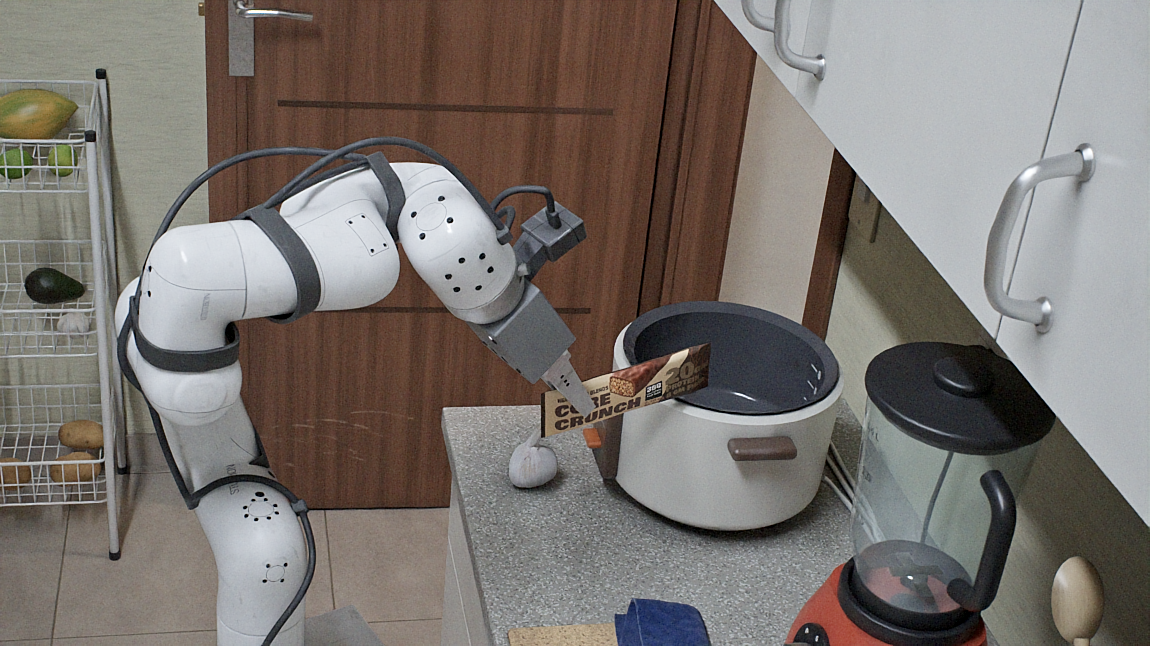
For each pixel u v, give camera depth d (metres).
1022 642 1.591
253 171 2.758
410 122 2.756
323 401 3.009
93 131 2.547
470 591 1.801
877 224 1.933
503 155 2.813
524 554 1.671
